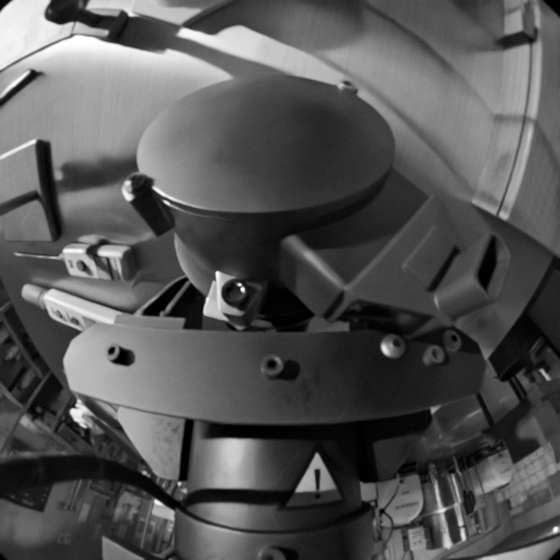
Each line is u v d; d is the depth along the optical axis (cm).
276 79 6.1
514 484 278.4
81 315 18.7
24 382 100.9
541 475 209.3
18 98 8.3
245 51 9.5
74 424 155.1
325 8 7.5
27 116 9.6
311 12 7.8
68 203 14.7
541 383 59.5
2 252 17.5
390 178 5.1
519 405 65.0
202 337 5.1
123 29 7.5
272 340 5.1
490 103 9.1
